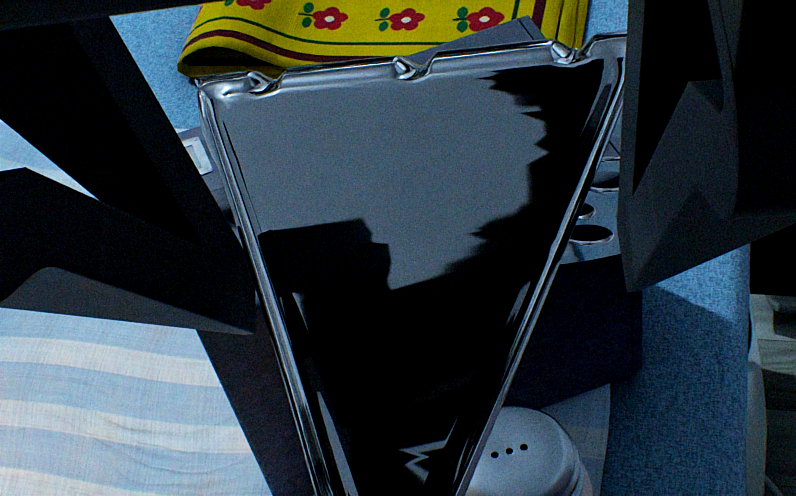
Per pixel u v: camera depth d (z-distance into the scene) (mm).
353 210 179
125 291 148
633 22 152
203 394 566
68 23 145
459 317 169
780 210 109
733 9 101
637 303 495
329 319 174
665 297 559
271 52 685
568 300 477
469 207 175
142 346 588
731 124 107
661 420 522
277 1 706
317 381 171
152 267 155
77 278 139
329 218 180
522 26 485
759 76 105
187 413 561
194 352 581
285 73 192
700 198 129
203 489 536
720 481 502
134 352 587
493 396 161
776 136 104
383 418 166
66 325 603
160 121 165
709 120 115
